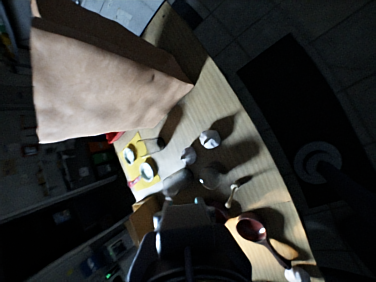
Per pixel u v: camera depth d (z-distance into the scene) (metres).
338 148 0.709
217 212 0.389
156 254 0.064
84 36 0.139
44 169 1.868
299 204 0.910
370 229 0.548
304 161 0.815
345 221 0.680
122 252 1.948
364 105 0.584
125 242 2.037
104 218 3.299
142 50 0.274
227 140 0.343
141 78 0.234
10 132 1.634
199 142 0.397
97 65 0.164
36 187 1.662
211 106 0.355
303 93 0.808
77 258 1.603
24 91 1.686
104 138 2.825
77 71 0.153
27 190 1.545
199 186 0.422
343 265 0.718
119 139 0.703
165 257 0.055
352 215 0.664
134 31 1.523
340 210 0.716
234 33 1.015
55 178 1.950
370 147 0.590
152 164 0.552
